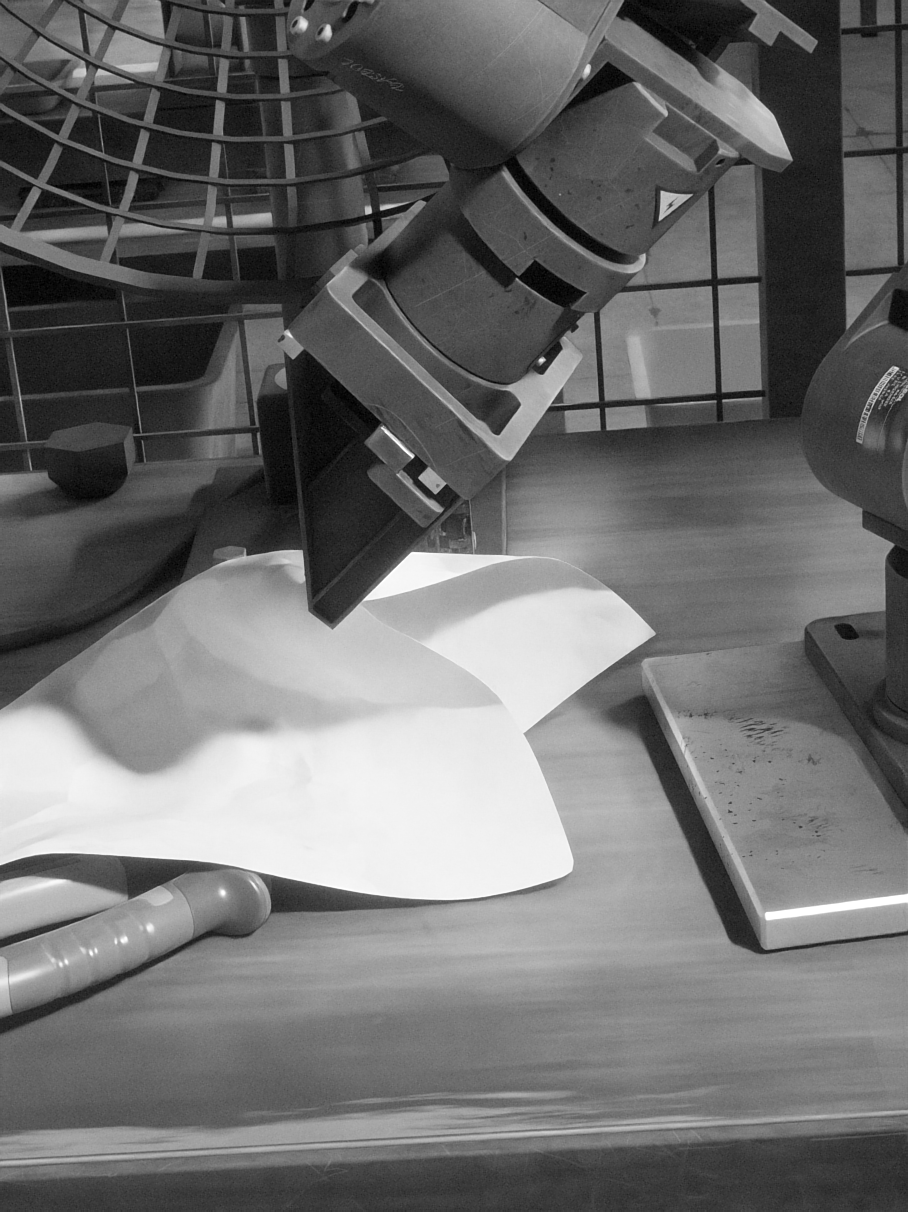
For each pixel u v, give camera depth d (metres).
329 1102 0.671
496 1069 0.680
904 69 6.068
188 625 0.845
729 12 0.670
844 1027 0.687
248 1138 0.657
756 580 0.999
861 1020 0.689
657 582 1.006
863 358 0.761
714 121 0.663
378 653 0.786
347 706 0.822
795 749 0.820
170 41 0.908
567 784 0.841
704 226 4.735
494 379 0.707
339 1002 0.721
